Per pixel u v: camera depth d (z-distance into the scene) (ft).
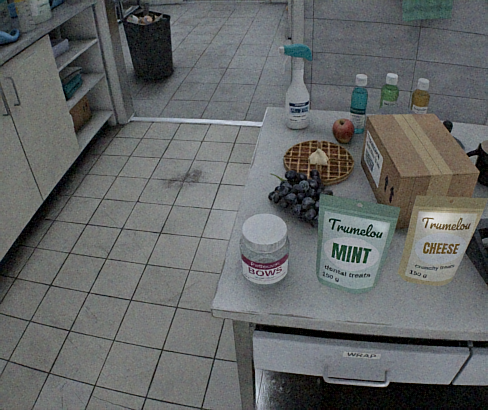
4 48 5.699
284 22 14.806
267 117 4.145
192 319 5.515
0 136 5.713
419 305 2.388
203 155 8.405
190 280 6.027
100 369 4.962
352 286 2.465
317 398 3.799
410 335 2.324
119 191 7.677
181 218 7.036
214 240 6.613
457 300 2.386
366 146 3.274
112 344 5.244
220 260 6.292
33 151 6.555
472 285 2.459
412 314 2.345
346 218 2.271
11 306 5.729
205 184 7.694
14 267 6.326
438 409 3.566
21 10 6.194
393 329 2.312
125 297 5.832
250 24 14.760
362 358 2.624
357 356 2.614
